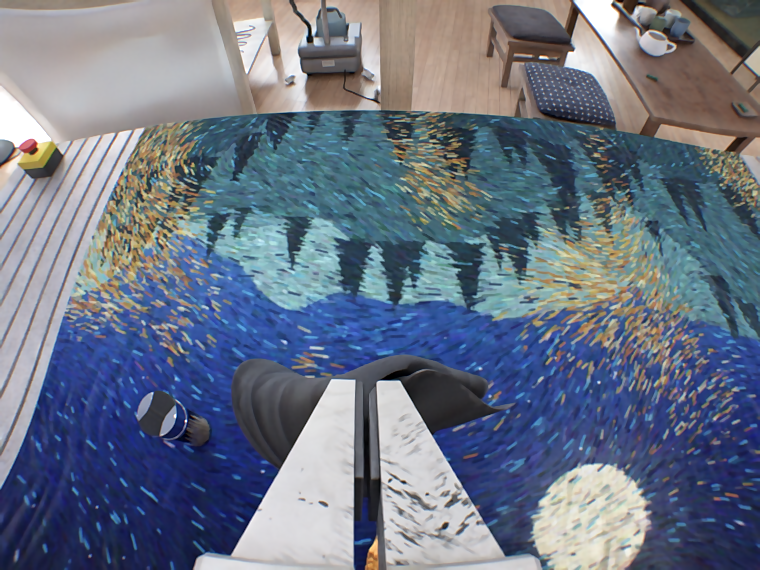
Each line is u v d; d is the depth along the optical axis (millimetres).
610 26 1557
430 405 116
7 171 1781
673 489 436
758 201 690
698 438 467
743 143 1305
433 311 576
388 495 73
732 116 1247
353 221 652
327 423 91
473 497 454
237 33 1863
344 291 593
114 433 484
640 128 1836
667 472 448
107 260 625
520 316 570
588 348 544
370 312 576
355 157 721
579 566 400
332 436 88
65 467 455
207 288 597
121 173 728
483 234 638
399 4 853
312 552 60
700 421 479
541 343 550
